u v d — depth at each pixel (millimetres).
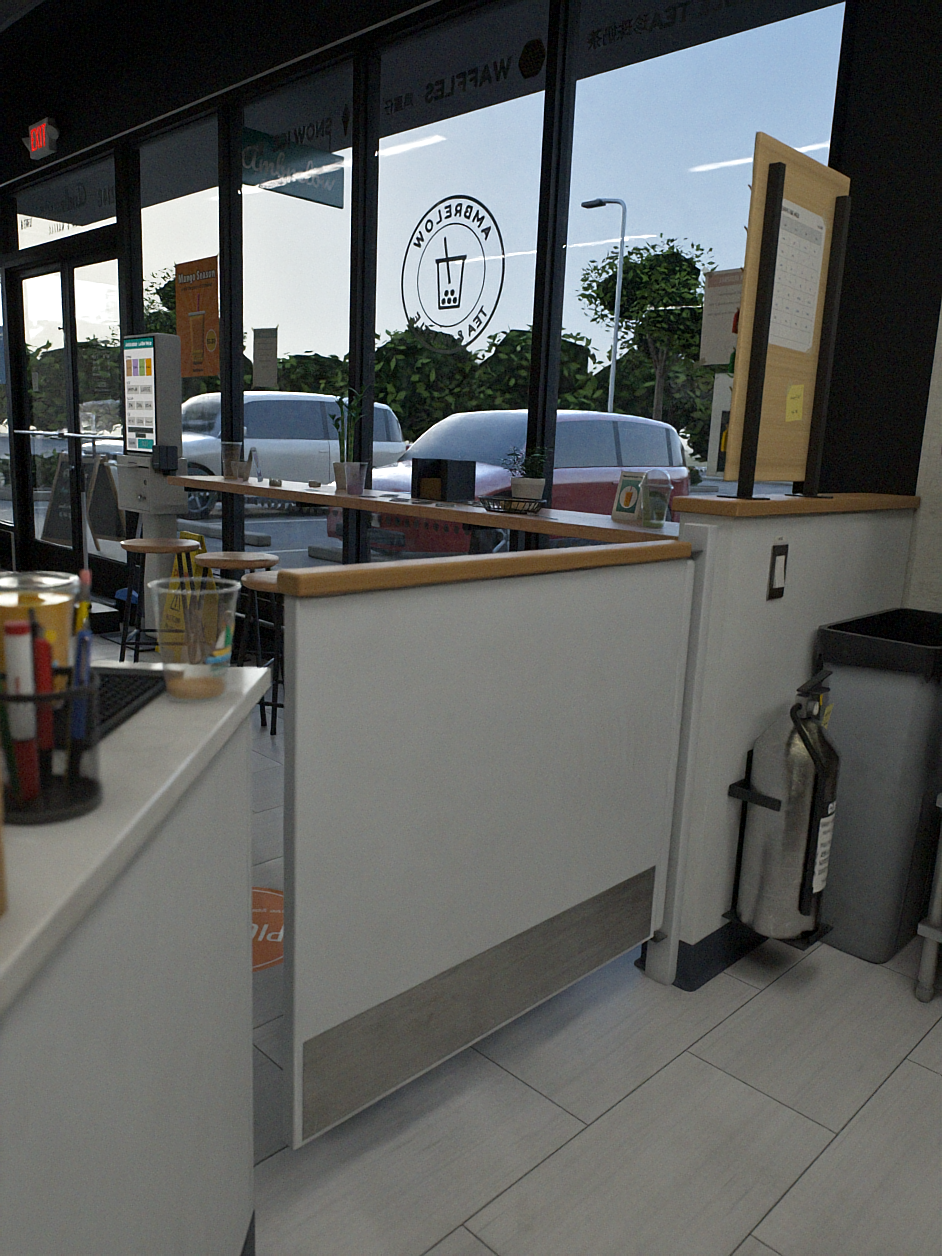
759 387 1889
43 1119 598
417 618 1342
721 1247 1376
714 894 2051
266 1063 1732
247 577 3229
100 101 5400
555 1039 1840
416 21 3604
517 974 1659
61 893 576
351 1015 1384
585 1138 1580
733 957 2156
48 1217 612
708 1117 1643
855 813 2137
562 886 1714
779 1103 1686
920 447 2468
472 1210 1422
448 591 1377
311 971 1313
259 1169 1483
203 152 6268
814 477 2132
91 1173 684
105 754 822
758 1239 1394
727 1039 1864
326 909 1313
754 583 1939
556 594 1557
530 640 1529
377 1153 1527
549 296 3337
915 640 2450
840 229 2030
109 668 1081
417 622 1343
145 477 4785
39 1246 600
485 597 1436
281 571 1200
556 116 3209
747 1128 1620
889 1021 1947
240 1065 1163
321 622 1222
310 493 3602
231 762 1052
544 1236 1381
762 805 1955
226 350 4814
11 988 504
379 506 3320
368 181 3967
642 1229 1401
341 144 5962
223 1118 1085
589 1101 1670
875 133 2459
